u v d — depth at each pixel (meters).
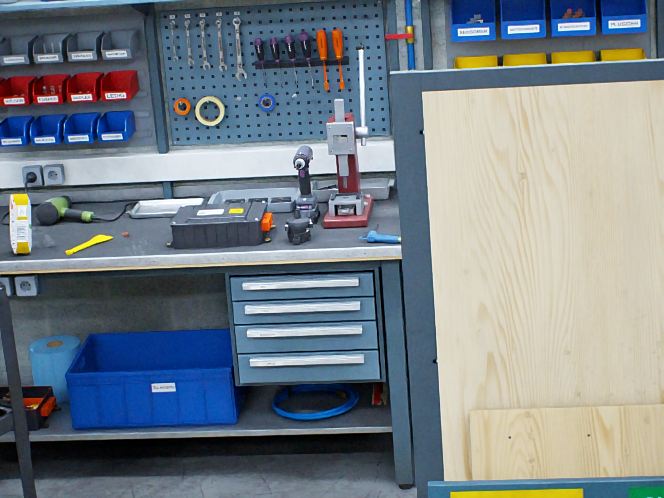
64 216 5.936
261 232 5.533
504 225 3.260
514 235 3.265
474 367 3.361
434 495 3.281
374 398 5.829
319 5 5.869
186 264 5.481
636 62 3.133
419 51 5.911
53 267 5.528
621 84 3.150
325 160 5.994
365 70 5.927
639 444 3.347
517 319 3.320
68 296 6.341
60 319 6.374
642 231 3.237
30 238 5.587
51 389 6.116
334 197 5.677
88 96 5.907
